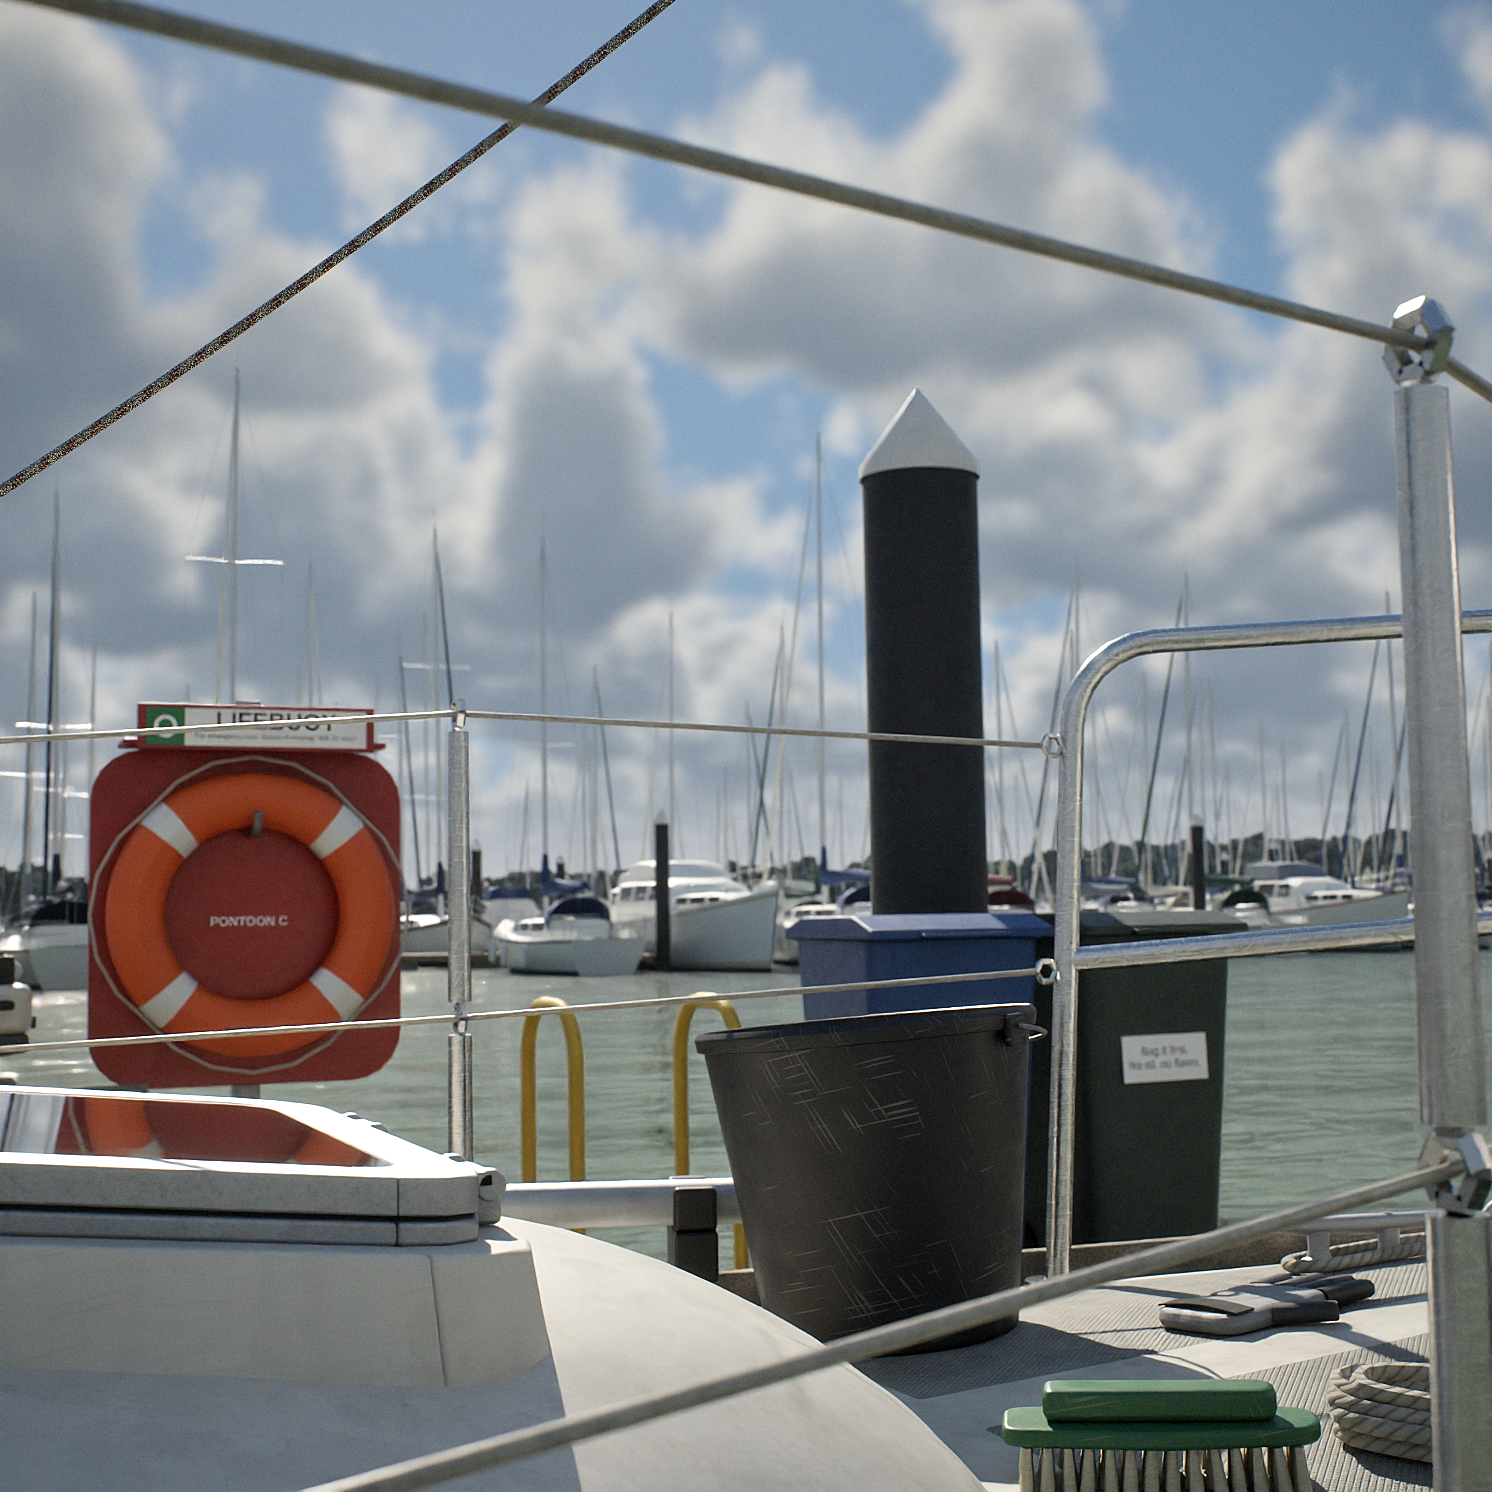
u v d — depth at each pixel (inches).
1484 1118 27.60
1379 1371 50.07
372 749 184.59
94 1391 34.37
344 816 183.58
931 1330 20.34
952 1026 61.40
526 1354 38.98
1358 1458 48.39
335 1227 38.17
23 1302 34.82
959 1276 61.69
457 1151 76.04
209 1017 177.02
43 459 67.19
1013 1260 63.59
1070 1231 75.15
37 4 15.02
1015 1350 60.91
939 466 225.29
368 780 188.87
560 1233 50.64
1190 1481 46.32
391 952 188.33
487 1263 38.57
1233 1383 47.12
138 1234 36.74
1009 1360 59.64
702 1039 64.71
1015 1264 63.83
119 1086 163.36
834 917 194.41
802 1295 62.31
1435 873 27.82
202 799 178.53
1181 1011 200.37
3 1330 34.60
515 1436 16.96
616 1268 46.24
